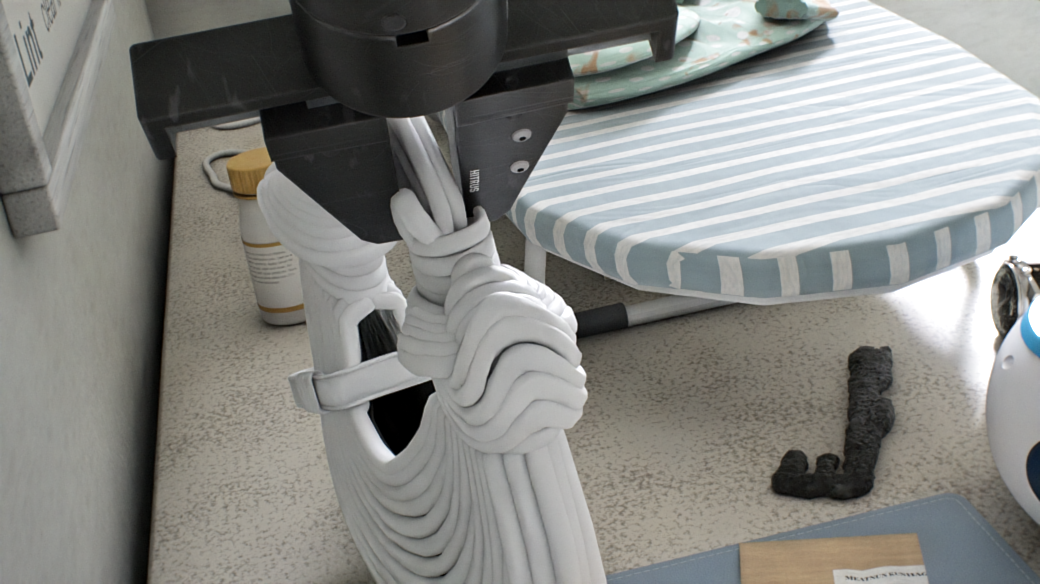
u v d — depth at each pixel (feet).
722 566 1.994
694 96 2.740
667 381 2.513
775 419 2.344
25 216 1.995
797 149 2.401
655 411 2.426
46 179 1.986
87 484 2.149
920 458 2.178
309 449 2.489
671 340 2.650
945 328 2.533
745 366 2.519
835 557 1.951
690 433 2.345
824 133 2.449
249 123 4.313
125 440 2.562
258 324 2.999
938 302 2.625
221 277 3.265
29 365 1.939
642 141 2.555
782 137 2.463
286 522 2.288
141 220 3.460
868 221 2.092
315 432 2.541
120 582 2.235
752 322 2.666
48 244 2.253
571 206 2.326
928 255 2.047
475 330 1.429
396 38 1.185
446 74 1.233
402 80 1.223
